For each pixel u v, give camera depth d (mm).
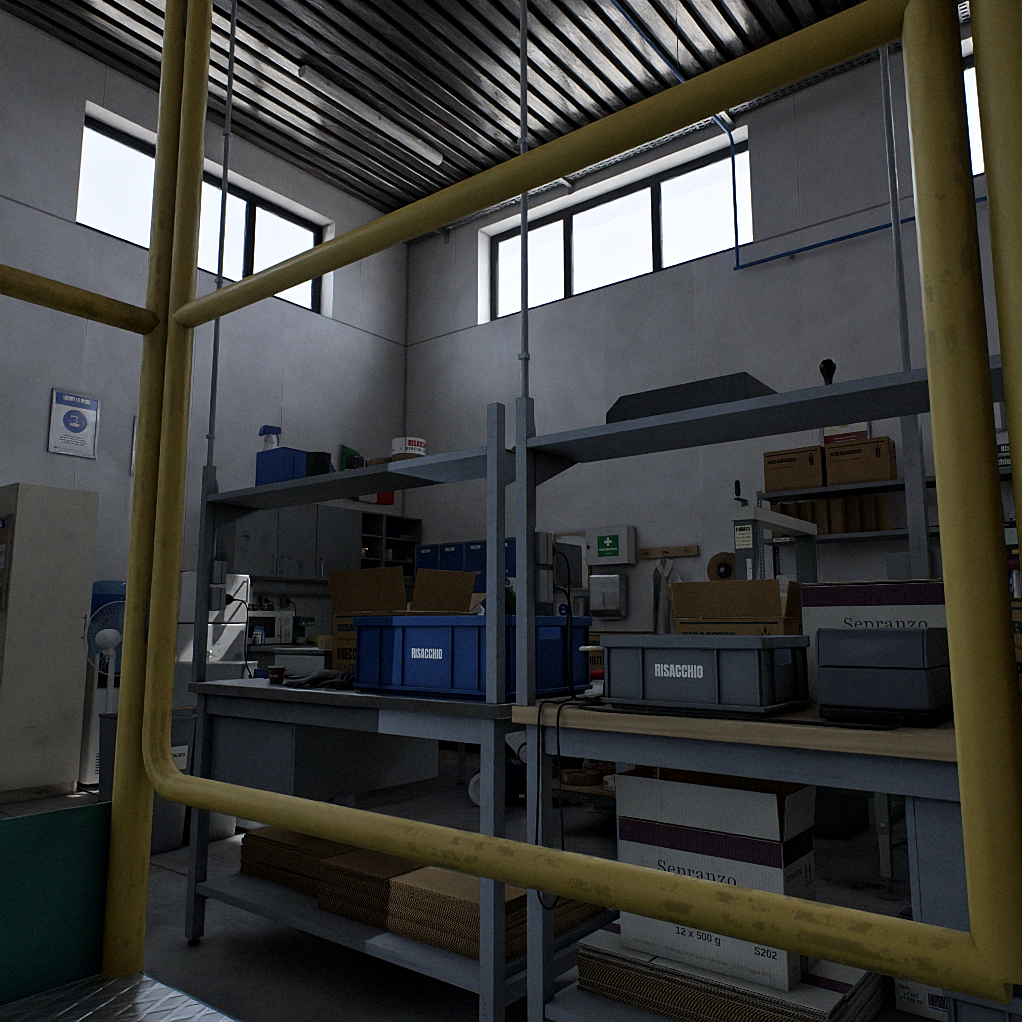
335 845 2725
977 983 316
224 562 2961
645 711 1782
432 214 561
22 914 666
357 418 8062
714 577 4111
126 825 711
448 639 2239
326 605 7555
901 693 1570
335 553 7269
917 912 1456
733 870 1783
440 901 2206
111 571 6029
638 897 406
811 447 5618
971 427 340
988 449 338
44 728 5111
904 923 341
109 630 4494
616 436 1940
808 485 5602
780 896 374
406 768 2924
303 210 7848
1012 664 328
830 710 1647
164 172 798
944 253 352
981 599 330
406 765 2926
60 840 693
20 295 688
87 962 701
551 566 7173
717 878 1803
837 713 1638
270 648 6314
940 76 363
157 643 717
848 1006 1674
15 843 666
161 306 779
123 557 6108
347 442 7933
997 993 312
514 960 2111
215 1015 626
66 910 692
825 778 1553
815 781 1563
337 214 8098
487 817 2023
